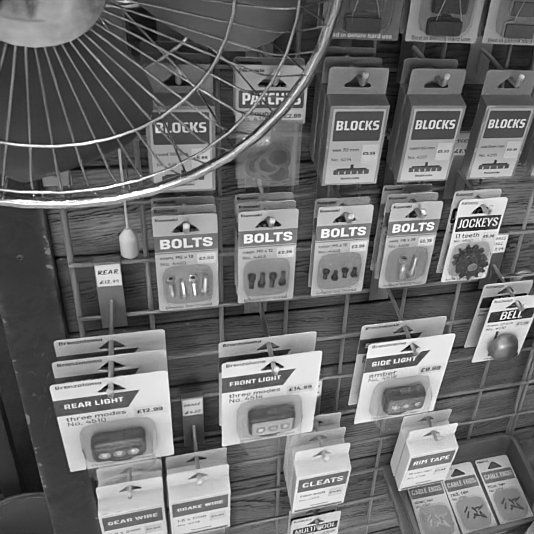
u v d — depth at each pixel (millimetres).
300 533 1077
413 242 827
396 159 759
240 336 976
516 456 1226
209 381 1007
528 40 731
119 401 748
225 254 845
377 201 924
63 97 472
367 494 1287
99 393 730
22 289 805
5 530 1724
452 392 1146
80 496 1022
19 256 780
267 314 971
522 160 840
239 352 803
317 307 996
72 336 884
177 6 455
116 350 783
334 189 800
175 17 457
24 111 464
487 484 1194
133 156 779
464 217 829
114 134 447
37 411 910
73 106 479
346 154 716
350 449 1198
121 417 765
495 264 1005
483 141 763
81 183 776
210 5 463
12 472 1761
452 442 1058
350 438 1181
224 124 794
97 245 824
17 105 460
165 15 454
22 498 1704
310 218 904
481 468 1217
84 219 801
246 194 748
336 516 1081
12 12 382
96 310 875
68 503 1021
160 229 702
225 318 950
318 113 723
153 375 738
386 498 1316
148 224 831
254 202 738
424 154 749
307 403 856
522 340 1009
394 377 878
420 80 707
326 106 688
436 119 722
